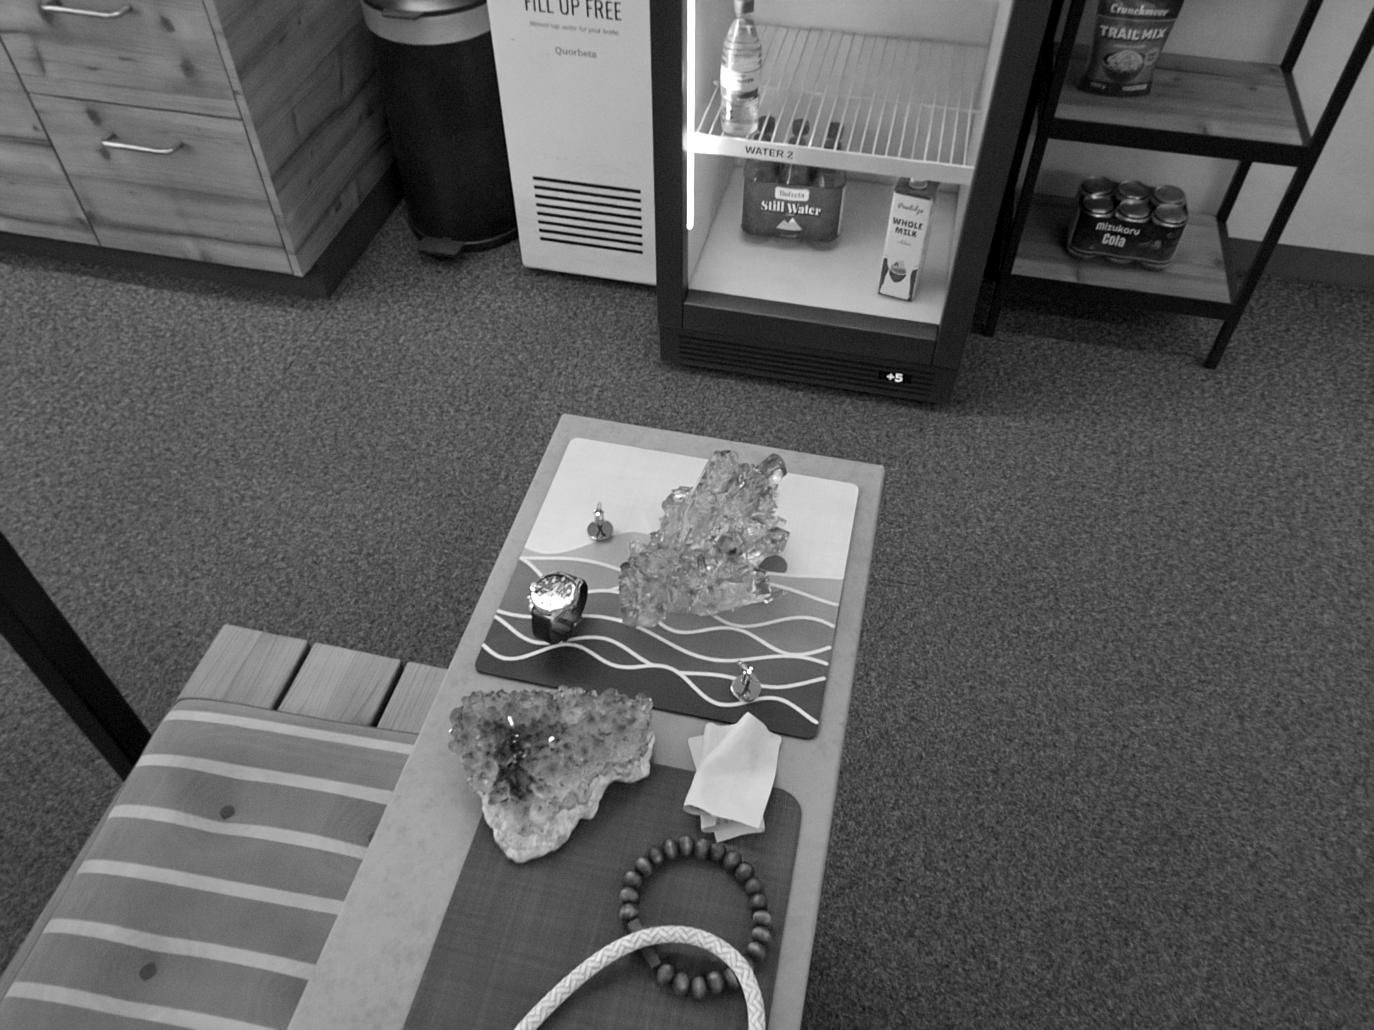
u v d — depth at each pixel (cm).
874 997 133.2
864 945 137.4
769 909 56.0
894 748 156.0
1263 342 216.8
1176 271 209.2
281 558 179.2
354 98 221.6
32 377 209.0
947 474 192.3
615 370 210.7
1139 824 148.3
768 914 54.9
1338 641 168.6
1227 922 139.4
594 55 189.9
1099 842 146.6
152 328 218.9
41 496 188.3
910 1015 131.8
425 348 215.0
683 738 62.7
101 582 175.8
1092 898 141.5
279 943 88.1
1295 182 180.4
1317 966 135.8
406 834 58.8
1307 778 153.0
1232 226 225.3
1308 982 134.5
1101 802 150.5
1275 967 135.7
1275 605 173.2
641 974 53.8
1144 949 137.1
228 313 222.2
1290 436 198.9
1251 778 153.0
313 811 95.9
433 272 231.7
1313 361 212.9
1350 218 218.4
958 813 149.4
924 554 180.1
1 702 160.8
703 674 65.3
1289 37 196.4
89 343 215.8
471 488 189.8
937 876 143.4
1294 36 193.0
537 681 65.0
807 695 64.4
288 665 112.1
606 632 67.4
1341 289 228.4
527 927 55.3
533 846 57.2
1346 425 200.9
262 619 171.0
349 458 194.6
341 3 210.6
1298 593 174.8
